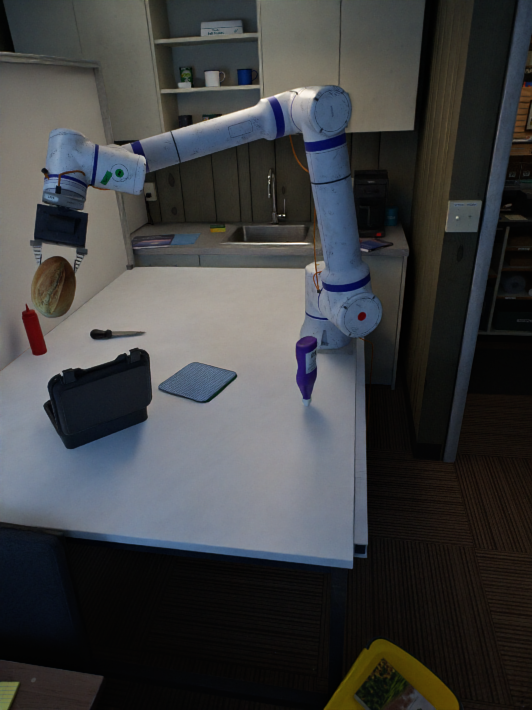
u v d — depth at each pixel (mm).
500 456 2514
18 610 1116
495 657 1645
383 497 2302
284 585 1919
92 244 2464
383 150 2995
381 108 2610
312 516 1153
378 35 2461
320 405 1552
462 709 1099
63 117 2177
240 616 1814
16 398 1670
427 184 2482
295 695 1368
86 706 891
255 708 1542
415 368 2644
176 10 2802
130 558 2063
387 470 2461
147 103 2790
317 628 1760
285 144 3070
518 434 2662
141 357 1340
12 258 1888
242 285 2537
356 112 2638
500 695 1543
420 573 1938
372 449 2608
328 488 1231
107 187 1270
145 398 1416
